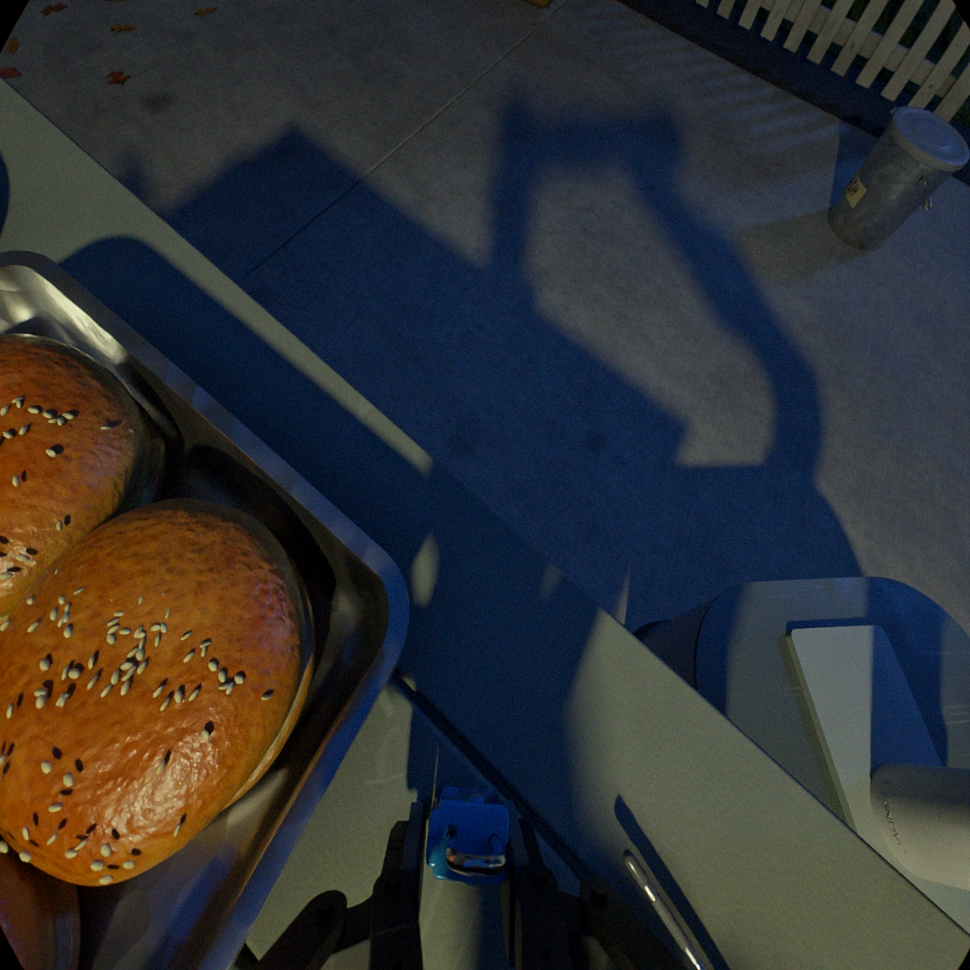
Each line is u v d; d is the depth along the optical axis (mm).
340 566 181
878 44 1690
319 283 1092
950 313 1335
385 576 164
